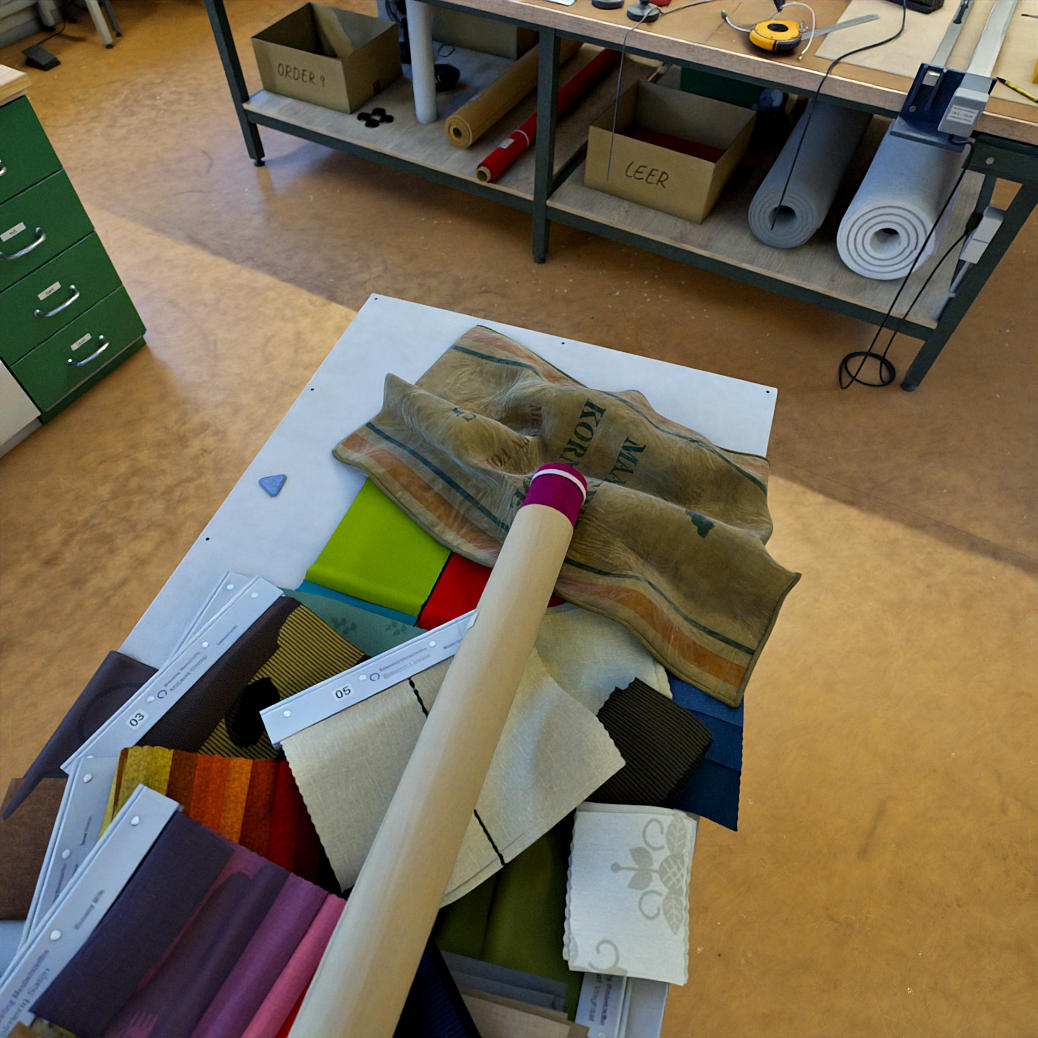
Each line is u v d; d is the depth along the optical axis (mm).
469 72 3156
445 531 1207
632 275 2788
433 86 2804
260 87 3628
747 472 1261
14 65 3741
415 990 766
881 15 2029
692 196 2457
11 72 1789
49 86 3615
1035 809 1669
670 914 876
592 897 885
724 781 981
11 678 1829
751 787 1692
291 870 861
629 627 1029
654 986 859
